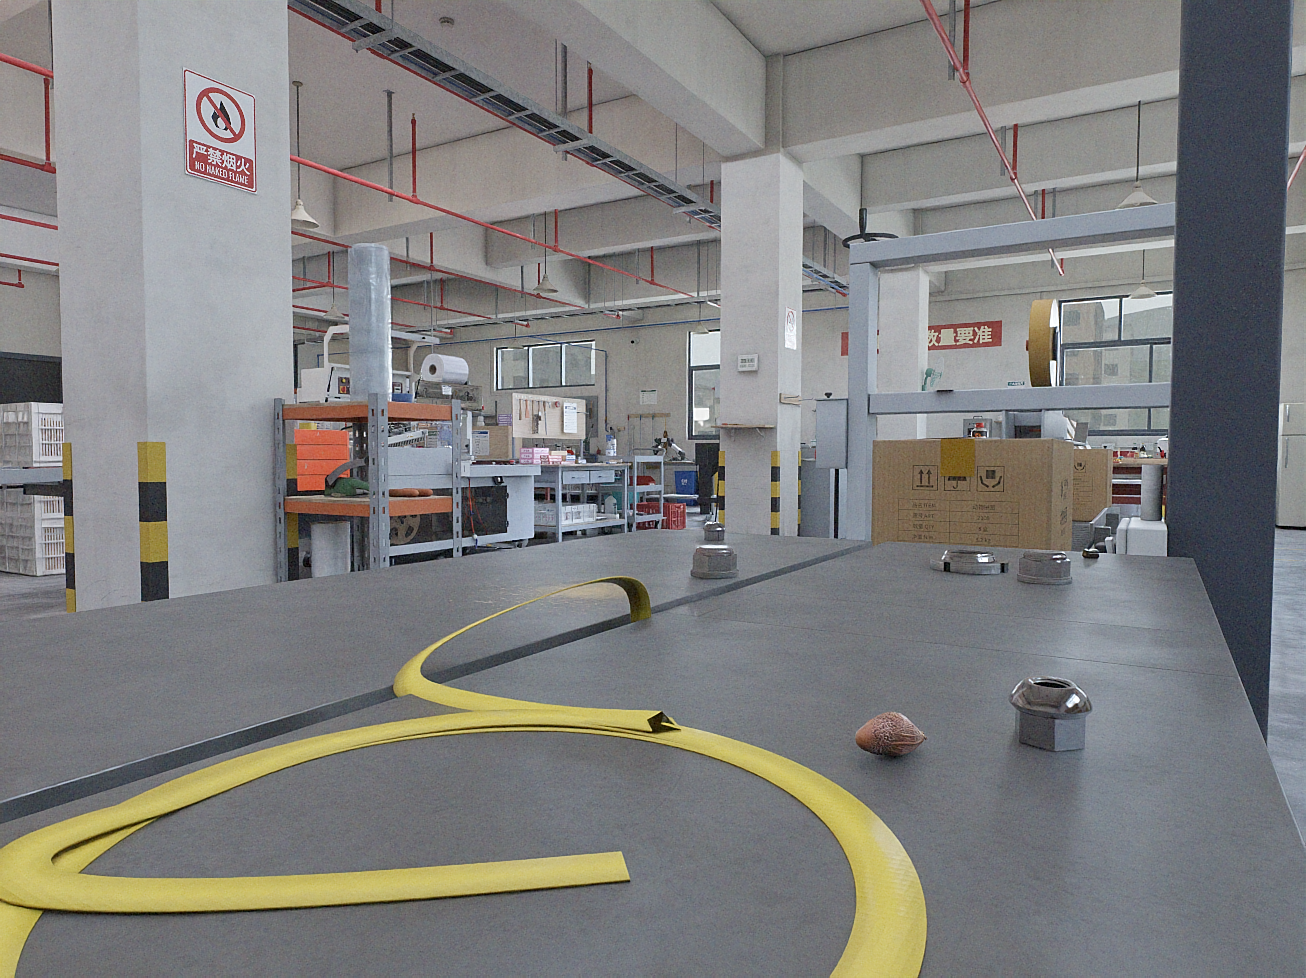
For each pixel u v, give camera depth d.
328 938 0.159
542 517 7.763
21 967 0.150
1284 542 8.179
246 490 2.770
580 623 0.459
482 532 7.419
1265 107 0.808
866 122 6.137
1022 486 1.194
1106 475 2.686
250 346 2.769
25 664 0.367
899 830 0.206
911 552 0.800
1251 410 0.822
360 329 2.665
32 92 6.676
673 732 0.274
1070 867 0.188
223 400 2.694
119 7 2.485
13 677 0.345
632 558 0.749
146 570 2.516
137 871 0.185
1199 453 0.845
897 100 6.017
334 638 0.420
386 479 2.597
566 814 0.215
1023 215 9.924
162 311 2.521
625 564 0.708
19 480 4.012
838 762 0.252
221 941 0.158
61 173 2.694
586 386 15.401
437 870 0.183
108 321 2.582
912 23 5.949
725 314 6.721
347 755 0.257
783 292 6.563
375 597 0.541
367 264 2.655
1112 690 0.330
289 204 2.880
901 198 8.396
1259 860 0.191
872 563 0.718
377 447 2.565
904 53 5.980
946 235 1.938
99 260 2.595
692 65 5.466
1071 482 1.441
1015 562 0.727
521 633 0.433
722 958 0.153
